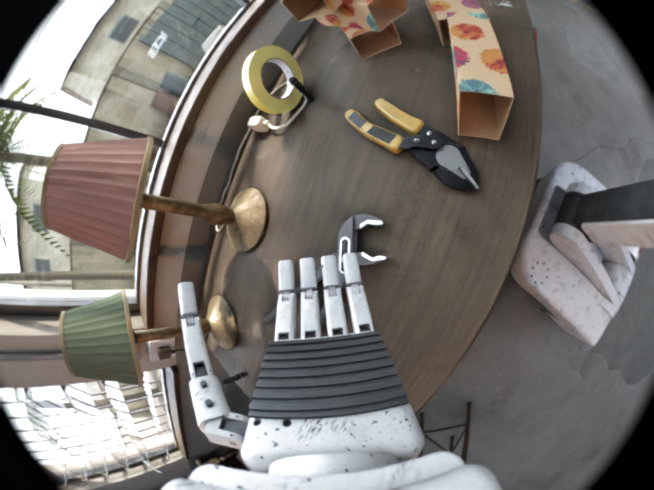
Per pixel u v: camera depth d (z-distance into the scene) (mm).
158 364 455
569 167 347
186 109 315
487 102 167
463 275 188
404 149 229
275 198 338
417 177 220
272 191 344
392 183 237
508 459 476
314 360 103
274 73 419
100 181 118
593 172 429
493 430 610
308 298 169
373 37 254
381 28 191
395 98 236
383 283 235
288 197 322
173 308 466
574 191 295
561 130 527
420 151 209
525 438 470
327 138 291
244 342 364
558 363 497
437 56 198
